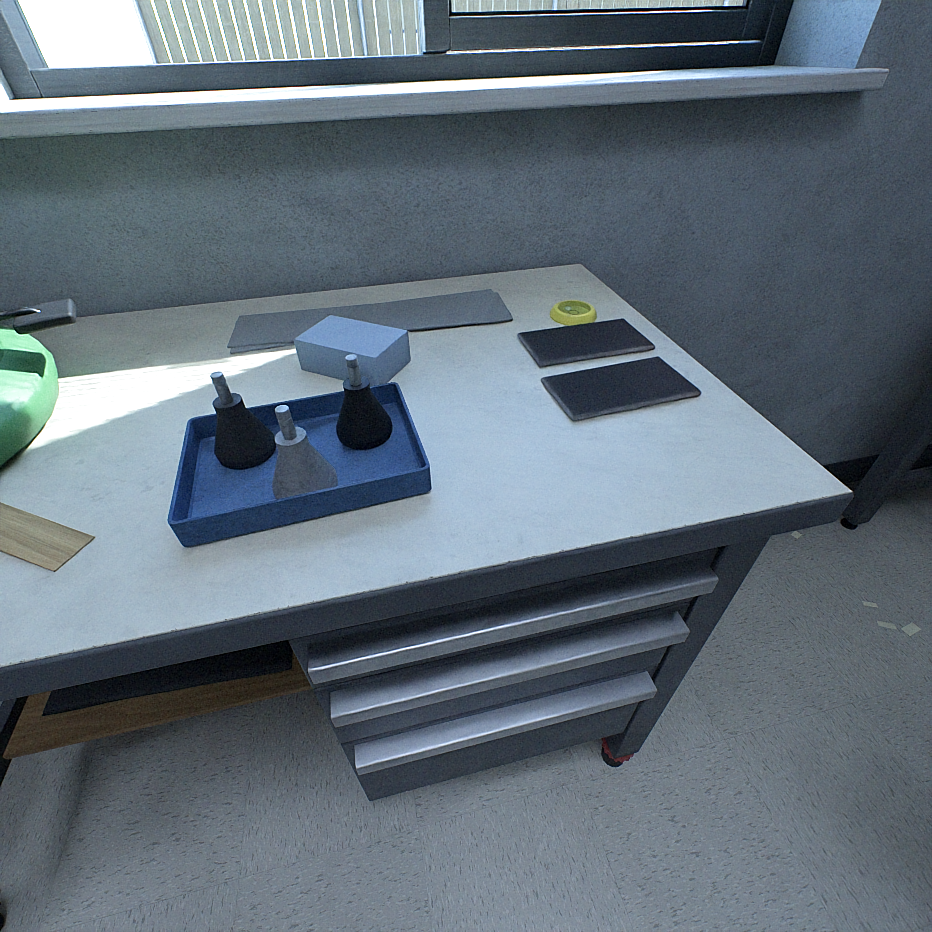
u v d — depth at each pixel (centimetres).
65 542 37.9
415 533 38.2
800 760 92.2
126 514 40.4
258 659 92.6
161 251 68.7
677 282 90.8
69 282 68.6
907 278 102.8
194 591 34.6
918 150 84.9
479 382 54.6
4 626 32.8
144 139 60.6
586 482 42.1
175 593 34.5
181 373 57.4
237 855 83.5
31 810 89.2
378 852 83.4
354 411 43.7
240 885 80.5
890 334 112.3
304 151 65.1
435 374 56.1
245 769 93.4
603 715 71.7
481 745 68.2
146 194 64.2
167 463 45.2
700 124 74.2
